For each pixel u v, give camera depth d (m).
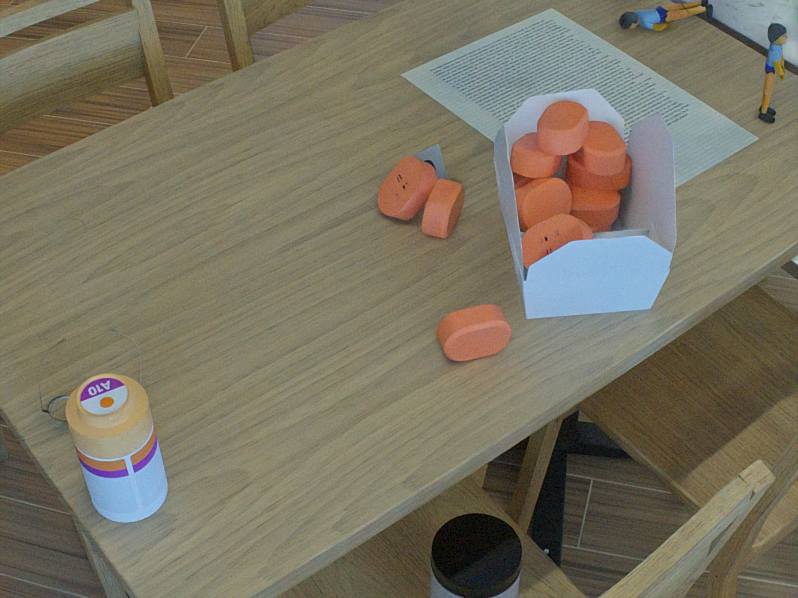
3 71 1.834
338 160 1.678
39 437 1.339
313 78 1.815
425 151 1.601
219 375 1.405
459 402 1.375
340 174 1.657
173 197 1.626
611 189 1.528
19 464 2.264
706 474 1.662
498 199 1.618
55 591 2.067
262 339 1.444
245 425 1.353
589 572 2.095
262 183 1.645
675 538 1.145
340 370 1.409
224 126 1.735
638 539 2.142
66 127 3.001
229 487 1.293
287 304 1.485
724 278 1.511
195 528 1.256
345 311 1.476
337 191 1.632
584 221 1.524
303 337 1.446
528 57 1.850
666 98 1.777
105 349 1.434
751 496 1.191
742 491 1.182
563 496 2.156
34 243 1.565
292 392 1.386
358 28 1.910
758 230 1.574
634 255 1.375
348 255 1.544
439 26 1.913
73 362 1.419
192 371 1.409
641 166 1.508
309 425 1.353
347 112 1.755
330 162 1.675
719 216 1.593
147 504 1.250
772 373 1.791
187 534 1.250
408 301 1.487
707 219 1.589
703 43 1.882
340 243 1.560
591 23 1.920
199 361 1.420
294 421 1.357
